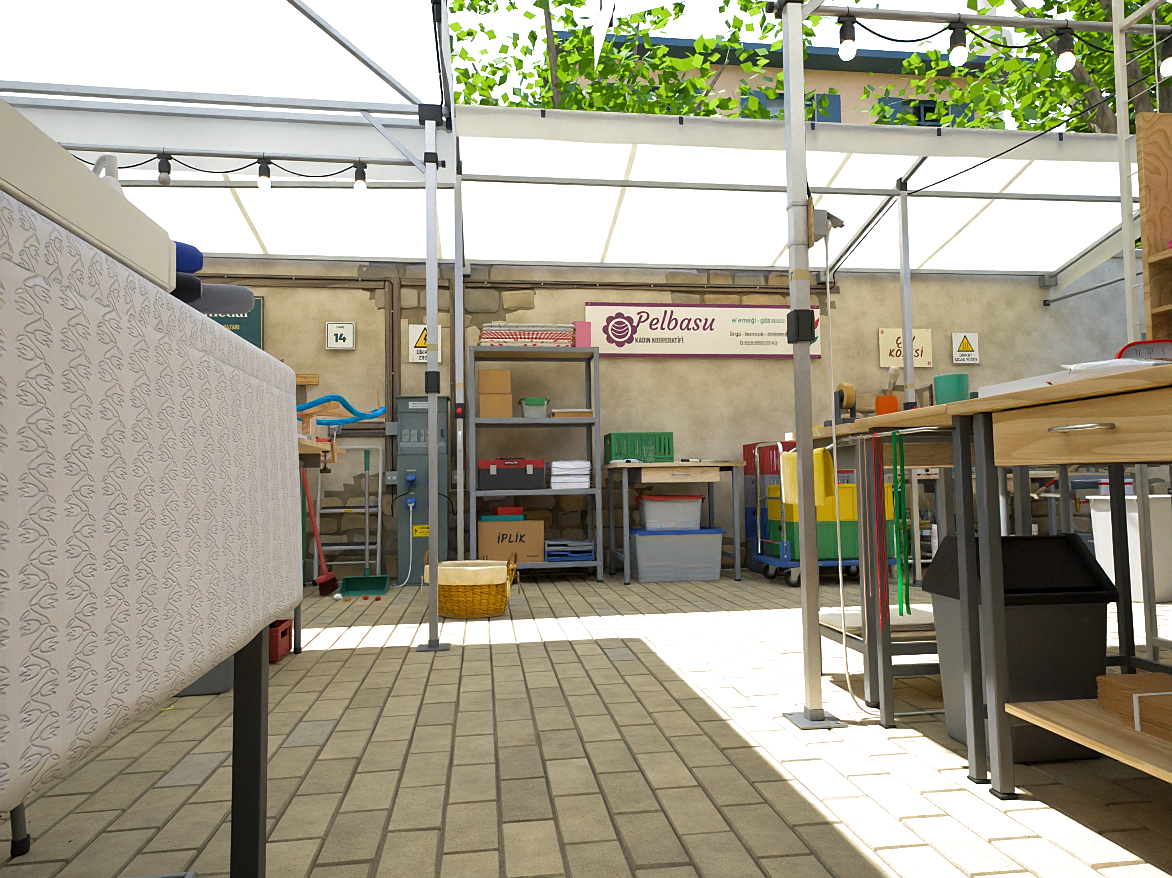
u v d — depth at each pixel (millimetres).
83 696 440
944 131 4136
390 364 5088
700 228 4920
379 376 5087
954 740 1790
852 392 2114
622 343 5301
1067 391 1246
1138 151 1641
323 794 1534
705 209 4714
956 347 5638
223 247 4891
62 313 421
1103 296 5853
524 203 4586
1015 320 5746
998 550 1491
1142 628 3078
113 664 476
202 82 2961
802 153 2007
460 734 1882
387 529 5043
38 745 395
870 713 1962
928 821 1371
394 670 2551
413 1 2468
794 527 4389
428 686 2337
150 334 531
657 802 1477
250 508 755
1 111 383
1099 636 1666
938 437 2125
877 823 1366
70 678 426
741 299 5480
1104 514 3811
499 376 4749
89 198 466
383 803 1484
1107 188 4757
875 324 5586
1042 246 5385
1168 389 1101
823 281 5476
